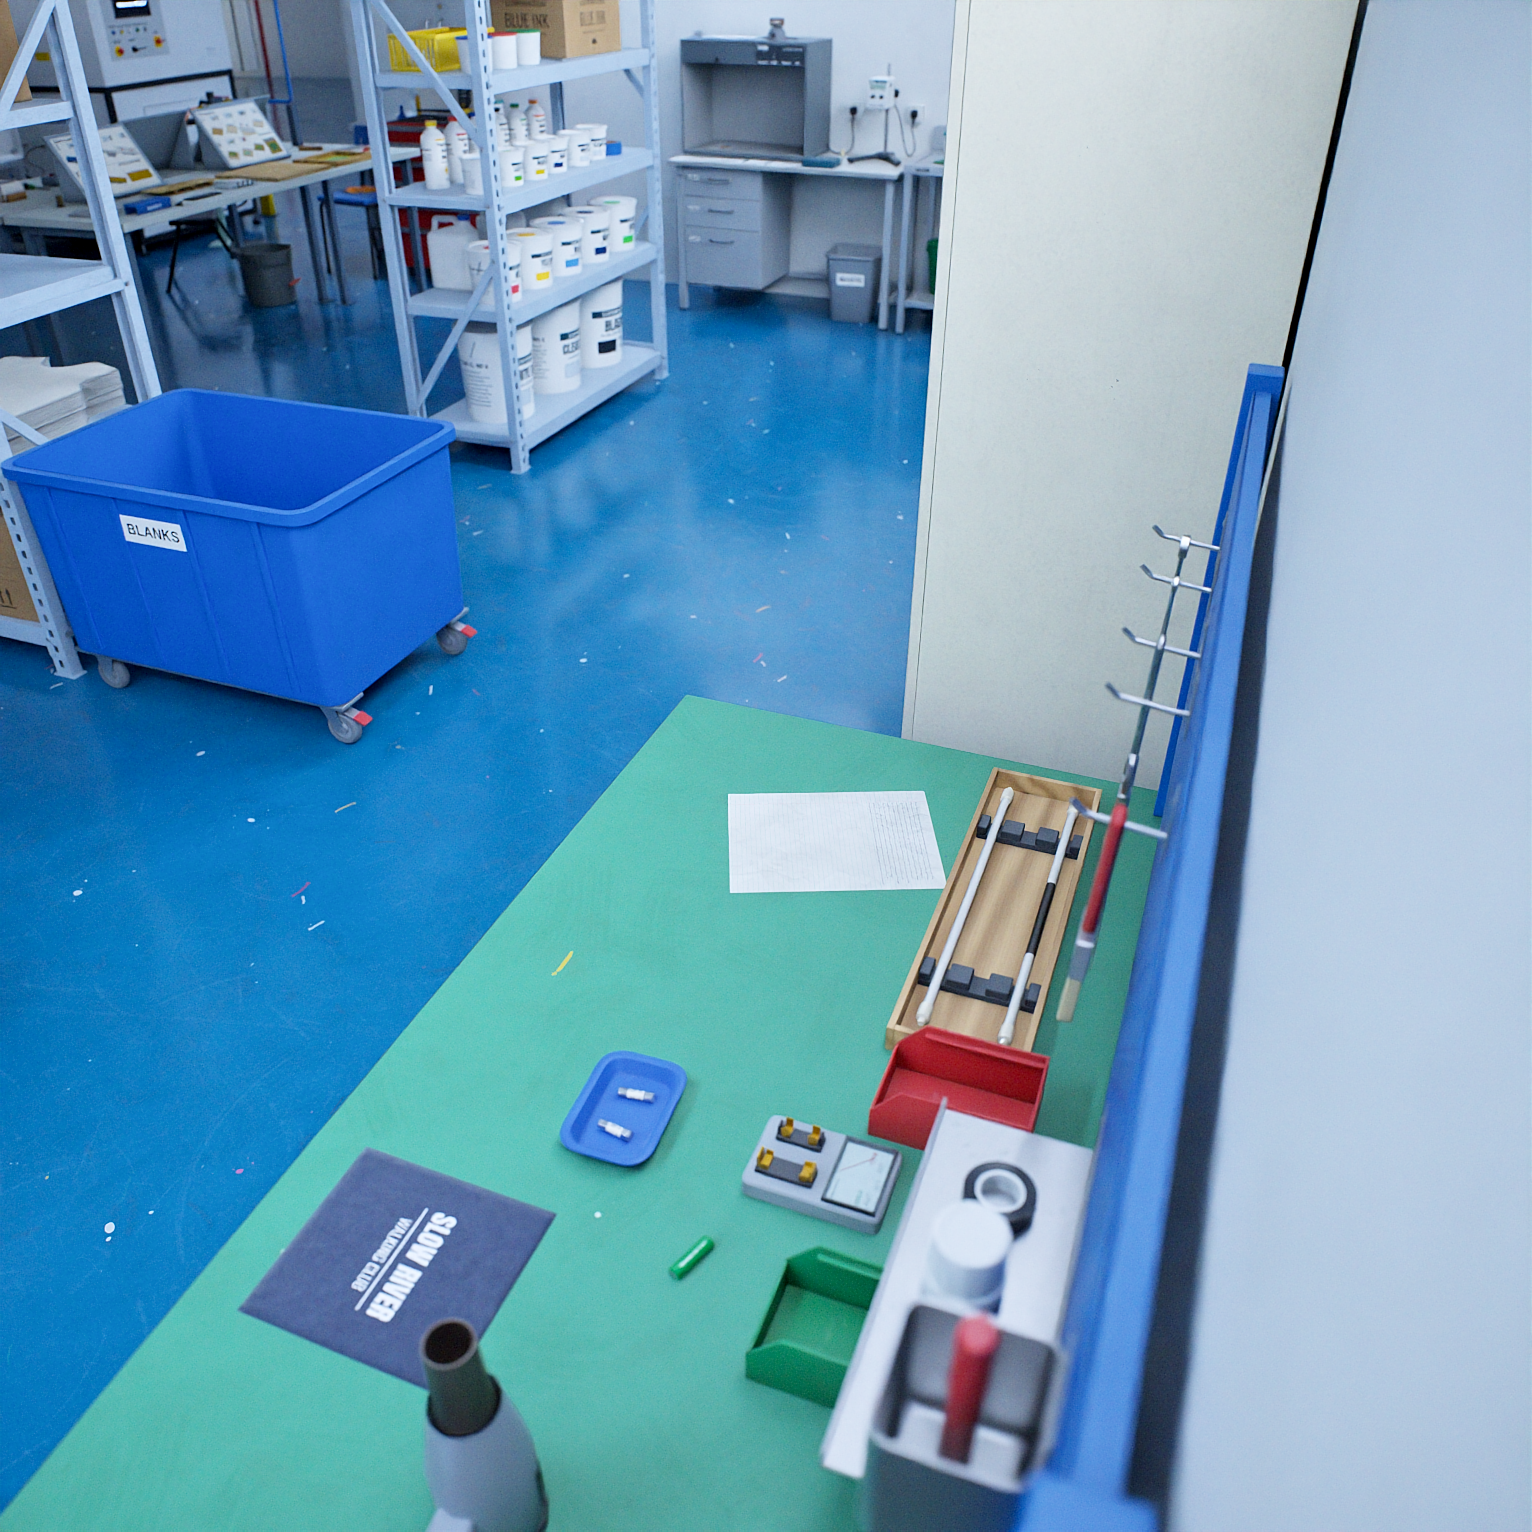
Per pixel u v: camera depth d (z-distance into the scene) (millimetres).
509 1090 1323
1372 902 323
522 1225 1184
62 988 2562
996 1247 723
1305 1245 309
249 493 3775
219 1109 2305
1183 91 1414
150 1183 2164
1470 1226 188
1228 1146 508
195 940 2689
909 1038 1321
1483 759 242
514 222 5091
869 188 6911
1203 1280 488
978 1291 725
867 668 3684
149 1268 2024
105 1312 1956
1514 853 209
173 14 8123
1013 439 1707
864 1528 606
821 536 4468
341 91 17201
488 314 4669
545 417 5135
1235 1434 341
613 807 1746
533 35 4519
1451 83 492
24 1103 2307
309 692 3215
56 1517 950
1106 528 1727
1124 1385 439
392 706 3495
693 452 5166
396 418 3444
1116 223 1516
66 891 2820
